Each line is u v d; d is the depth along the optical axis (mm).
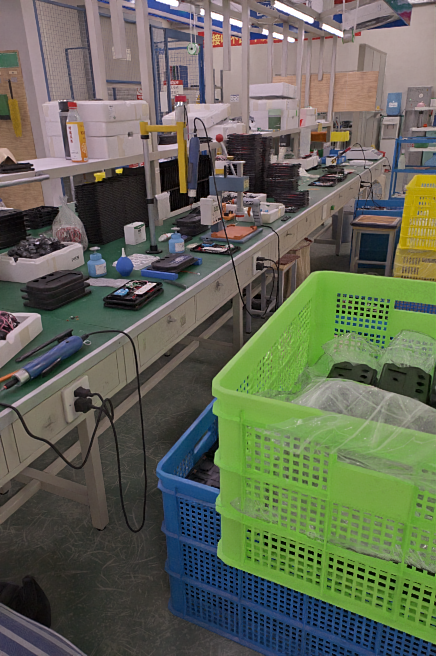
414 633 832
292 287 3164
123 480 1924
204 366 2747
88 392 1176
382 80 9929
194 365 2760
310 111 4638
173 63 11719
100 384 1284
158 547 1630
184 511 1243
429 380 1249
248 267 2124
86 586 1508
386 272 3799
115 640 1357
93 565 1575
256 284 3984
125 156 2214
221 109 3159
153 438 2161
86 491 1673
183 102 2902
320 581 891
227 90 11535
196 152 1855
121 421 2284
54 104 2117
